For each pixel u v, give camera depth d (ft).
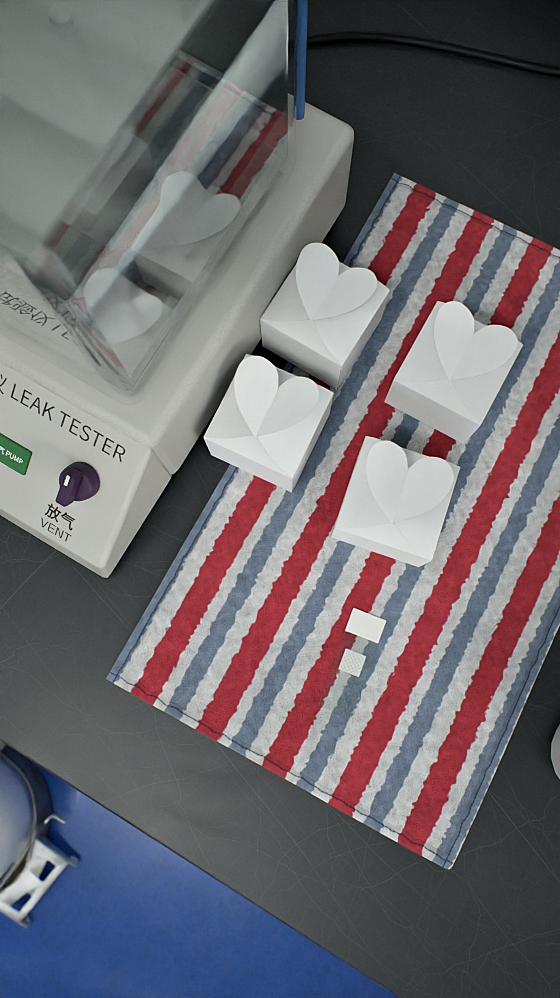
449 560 1.780
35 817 4.037
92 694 1.731
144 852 4.263
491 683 1.726
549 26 2.071
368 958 1.624
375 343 1.885
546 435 1.838
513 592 1.765
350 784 1.684
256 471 1.757
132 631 1.758
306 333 1.705
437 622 1.752
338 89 2.035
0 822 3.615
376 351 1.881
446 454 1.830
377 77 2.041
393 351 1.881
